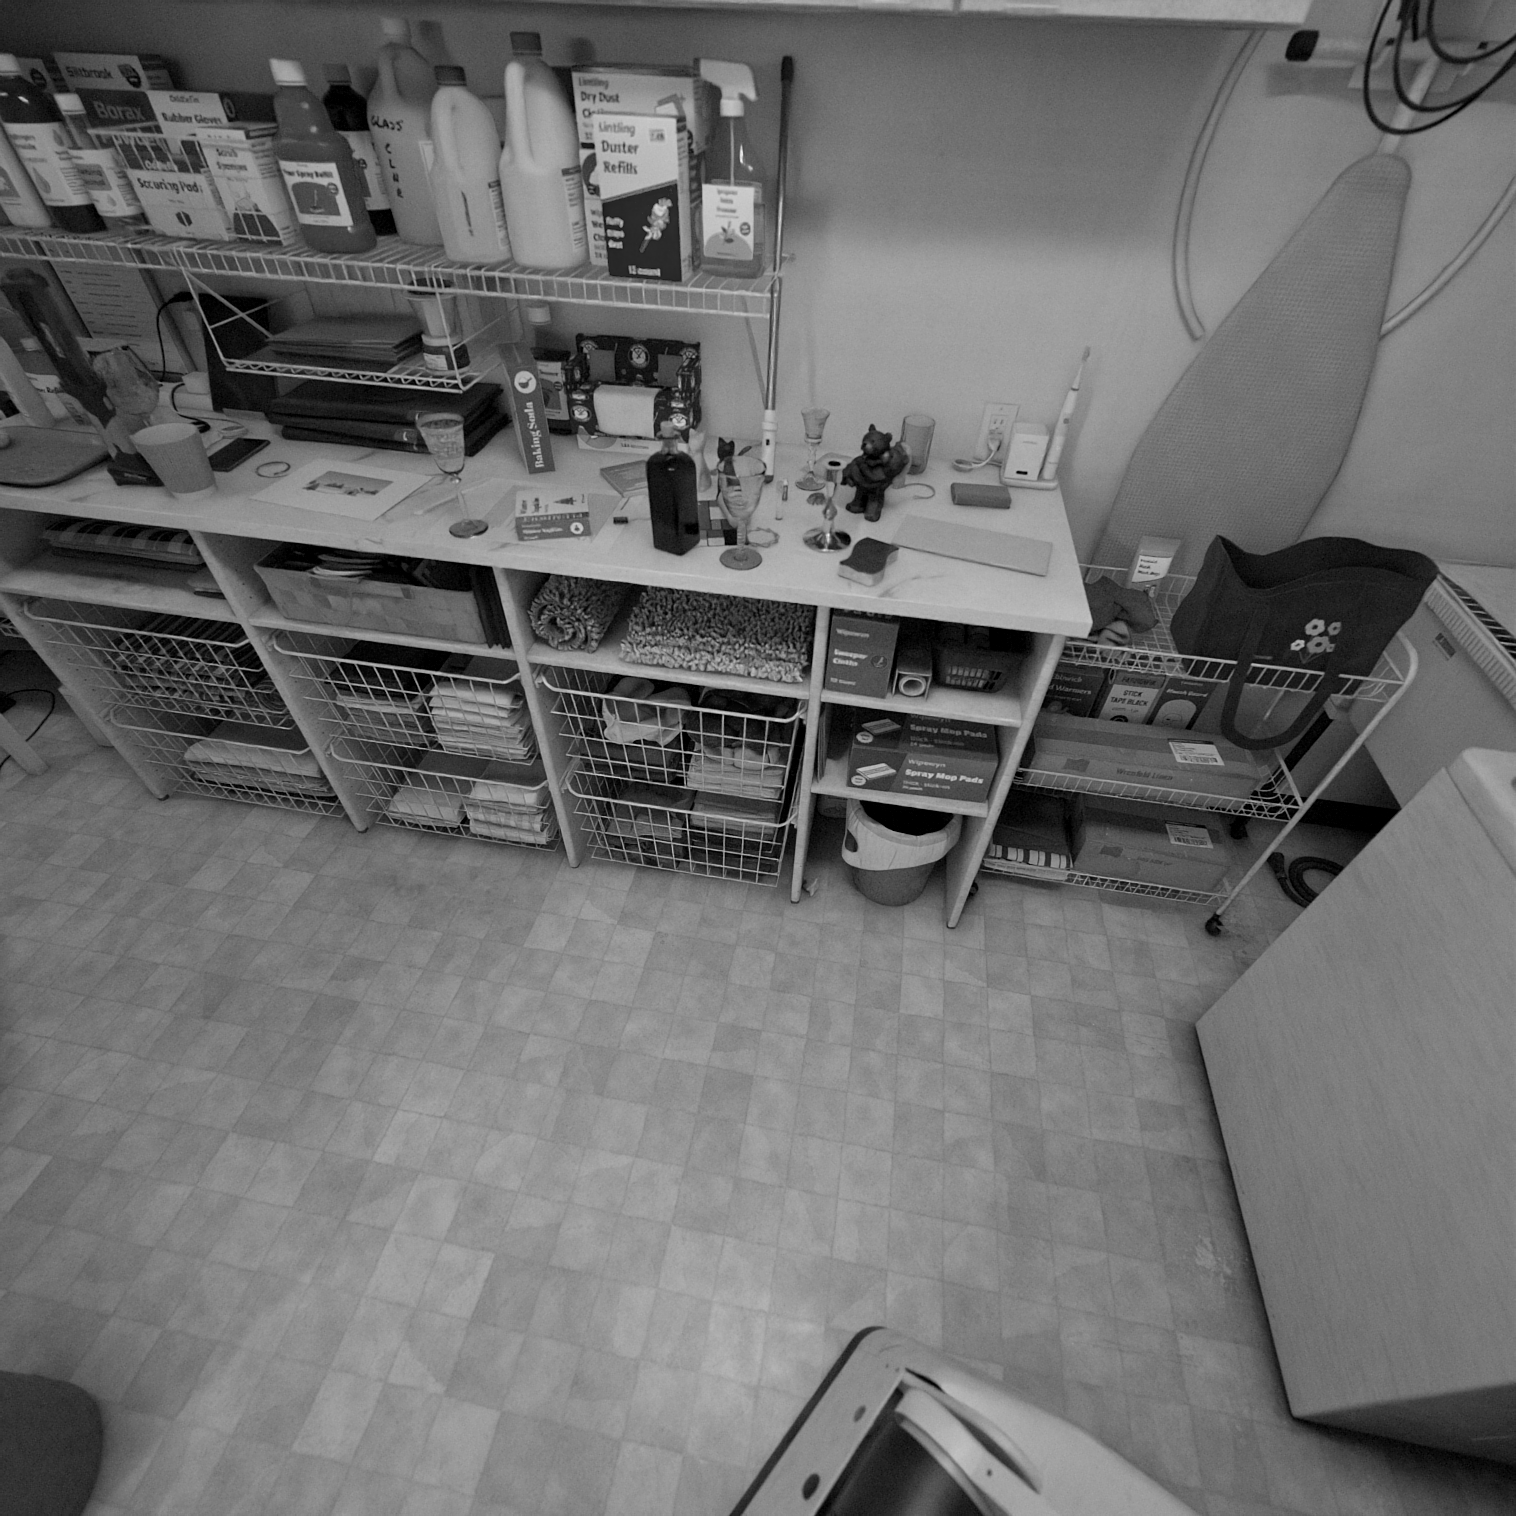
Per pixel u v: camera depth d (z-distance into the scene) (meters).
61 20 1.352
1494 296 1.275
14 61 1.209
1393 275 1.279
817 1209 1.425
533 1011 1.691
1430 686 1.472
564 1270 1.345
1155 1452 1.194
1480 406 1.388
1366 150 1.178
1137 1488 0.890
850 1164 1.483
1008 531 1.393
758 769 1.678
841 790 1.602
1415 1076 1.066
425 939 1.813
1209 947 1.859
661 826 1.947
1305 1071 1.298
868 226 1.358
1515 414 1.387
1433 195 1.201
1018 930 1.879
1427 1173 1.023
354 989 1.716
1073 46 1.154
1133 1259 1.381
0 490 1.397
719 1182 1.453
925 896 1.944
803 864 1.835
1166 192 1.255
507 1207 1.413
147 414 1.442
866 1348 1.155
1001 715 1.394
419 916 1.859
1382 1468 1.188
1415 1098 1.060
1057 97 1.197
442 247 1.365
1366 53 1.064
